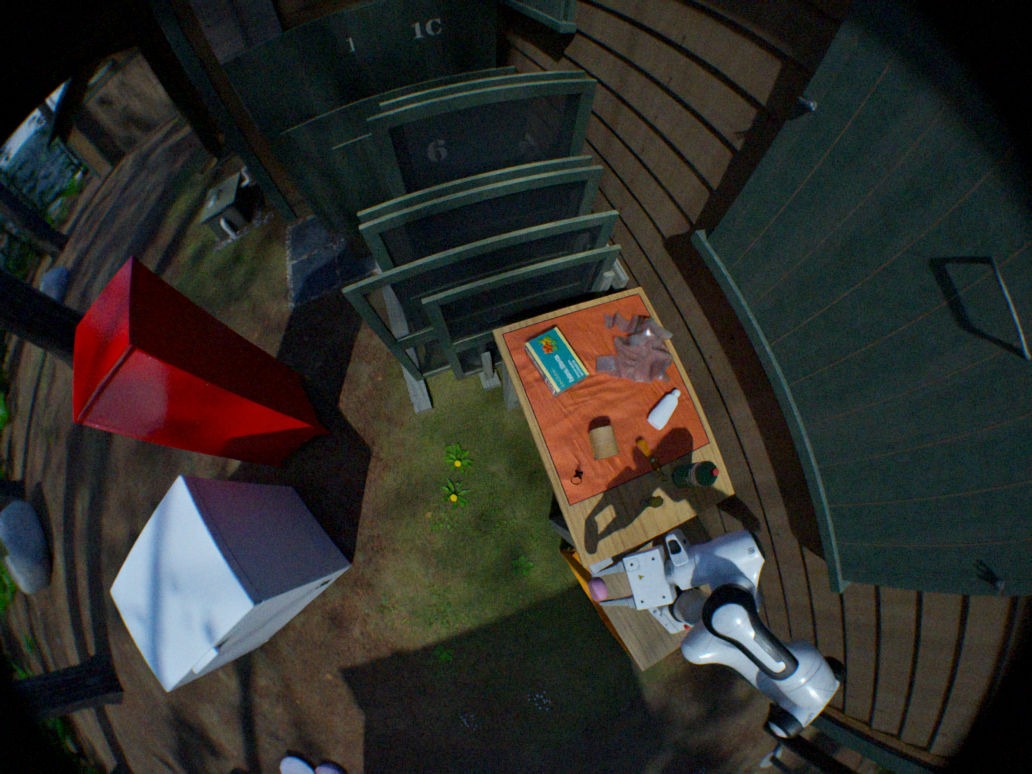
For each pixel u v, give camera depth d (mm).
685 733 1315
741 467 981
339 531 1667
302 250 2112
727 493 936
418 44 984
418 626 1546
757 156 506
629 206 1081
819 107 277
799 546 748
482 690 1451
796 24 205
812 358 551
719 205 700
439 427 1810
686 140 675
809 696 334
